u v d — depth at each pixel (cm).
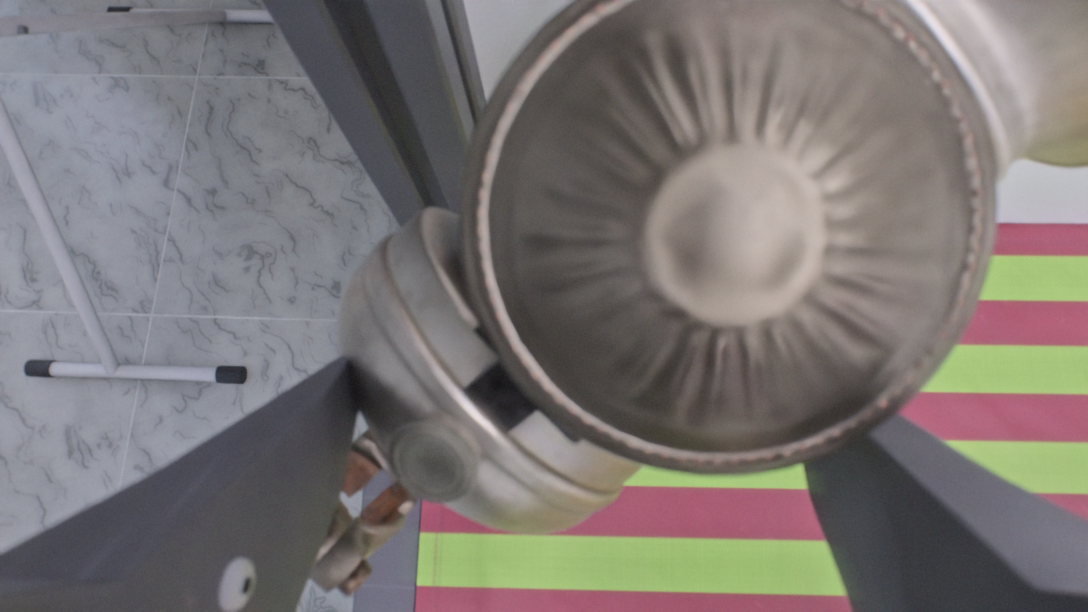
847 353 8.3
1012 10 9.6
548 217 8.4
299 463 10.5
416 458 11.2
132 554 7.5
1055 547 7.6
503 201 8.7
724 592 36.6
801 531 37.3
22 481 120.2
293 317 126.3
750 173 7.8
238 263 129.2
